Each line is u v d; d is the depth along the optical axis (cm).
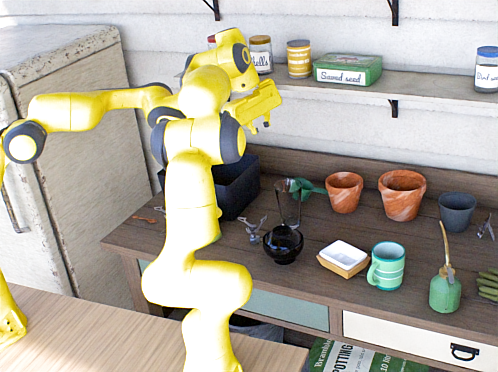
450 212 173.9
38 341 169.3
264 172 226.6
